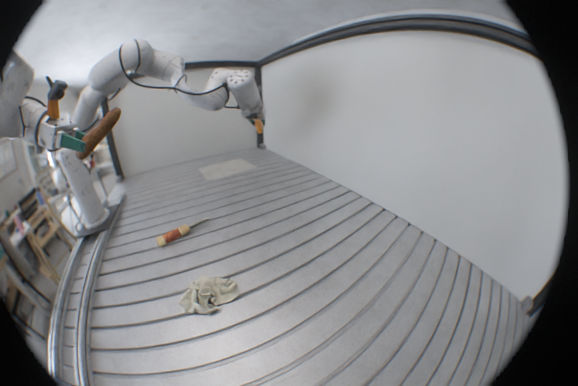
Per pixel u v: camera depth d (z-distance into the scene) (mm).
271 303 266
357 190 625
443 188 318
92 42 783
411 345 132
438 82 246
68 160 242
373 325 197
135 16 864
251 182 735
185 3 1047
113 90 274
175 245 390
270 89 981
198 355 158
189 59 3375
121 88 303
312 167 841
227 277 326
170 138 926
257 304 264
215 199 610
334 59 522
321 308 250
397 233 406
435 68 234
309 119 764
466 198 251
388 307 221
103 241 325
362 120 522
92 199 348
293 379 132
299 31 2316
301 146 875
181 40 2125
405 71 319
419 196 396
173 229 448
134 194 639
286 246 404
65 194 750
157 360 125
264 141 1240
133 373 79
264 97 1073
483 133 174
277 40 2823
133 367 90
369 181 564
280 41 2883
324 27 2033
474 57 112
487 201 188
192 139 1009
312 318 242
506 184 127
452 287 200
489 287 120
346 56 472
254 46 3160
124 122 714
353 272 316
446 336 106
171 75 332
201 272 324
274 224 482
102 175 3188
